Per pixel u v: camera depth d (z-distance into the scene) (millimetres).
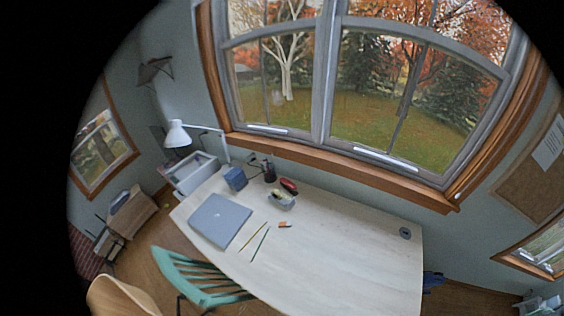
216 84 511
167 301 651
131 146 765
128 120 597
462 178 421
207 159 846
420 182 564
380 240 580
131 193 839
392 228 628
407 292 430
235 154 909
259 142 669
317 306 390
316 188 761
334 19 244
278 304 379
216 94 548
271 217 607
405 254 539
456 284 1020
